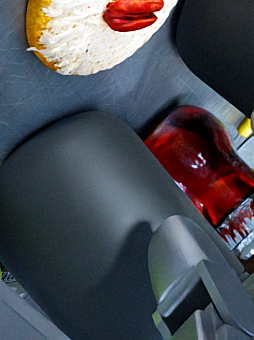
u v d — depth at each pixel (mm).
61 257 217
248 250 556
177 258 157
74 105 246
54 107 235
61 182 222
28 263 227
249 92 231
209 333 127
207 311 139
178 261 156
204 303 155
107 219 216
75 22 177
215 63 237
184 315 156
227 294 141
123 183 225
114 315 209
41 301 233
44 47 181
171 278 155
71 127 235
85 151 229
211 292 142
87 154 228
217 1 221
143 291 207
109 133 241
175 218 174
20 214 225
